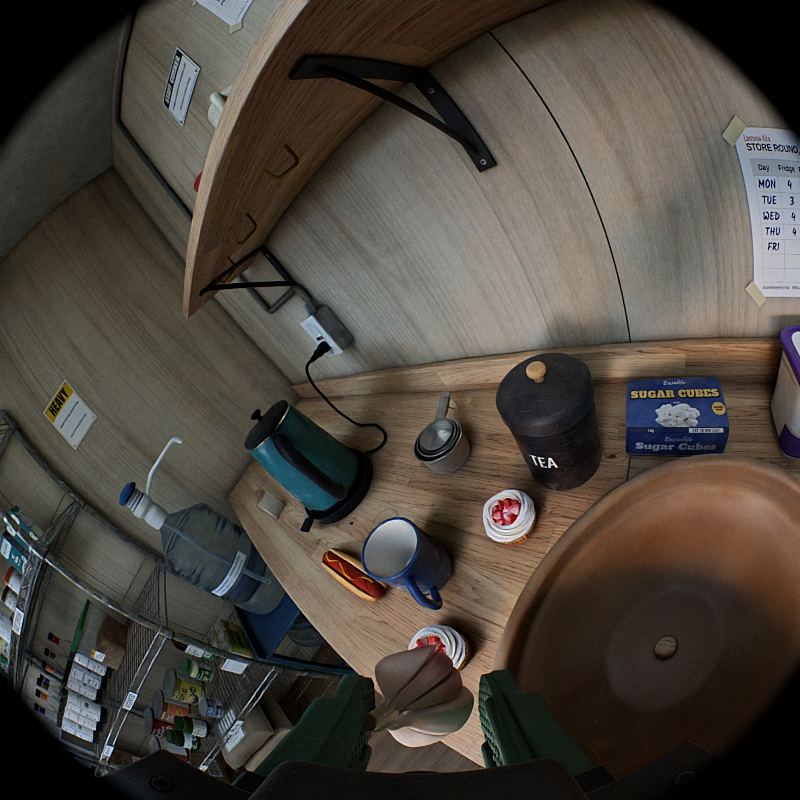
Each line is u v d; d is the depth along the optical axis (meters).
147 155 0.403
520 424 0.265
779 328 0.126
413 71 0.157
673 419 0.229
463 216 0.321
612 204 0.204
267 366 1.103
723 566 0.113
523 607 0.156
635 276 0.249
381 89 0.139
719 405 0.190
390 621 0.319
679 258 0.193
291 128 0.178
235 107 0.105
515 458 0.402
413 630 0.294
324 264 0.525
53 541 0.380
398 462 0.553
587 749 0.071
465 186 0.284
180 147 0.363
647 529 0.171
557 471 0.294
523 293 0.369
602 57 0.074
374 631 0.318
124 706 0.224
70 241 0.452
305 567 0.481
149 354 0.771
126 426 0.713
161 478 0.799
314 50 0.081
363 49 0.100
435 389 0.643
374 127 0.257
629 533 0.176
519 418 0.266
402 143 0.266
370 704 0.067
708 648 0.083
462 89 0.177
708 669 0.068
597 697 0.118
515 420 0.270
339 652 0.312
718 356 0.215
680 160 0.113
